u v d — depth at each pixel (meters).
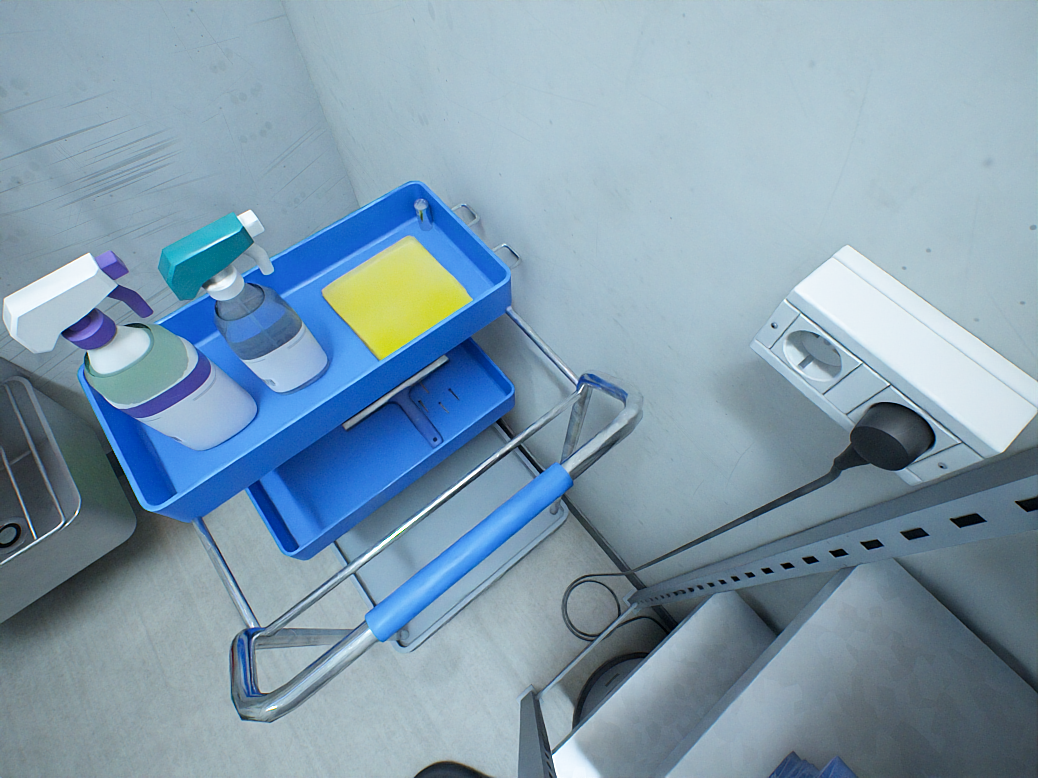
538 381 1.028
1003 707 0.410
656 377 0.640
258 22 0.928
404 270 0.733
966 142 0.256
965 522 0.364
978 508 0.319
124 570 1.408
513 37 0.480
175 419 0.555
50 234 0.956
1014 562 0.379
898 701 0.412
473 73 0.568
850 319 0.310
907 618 0.438
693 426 0.638
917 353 0.300
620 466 0.937
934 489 0.371
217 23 0.890
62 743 1.239
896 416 0.305
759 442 0.546
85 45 0.802
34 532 0.935
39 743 1.239
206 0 0.858
